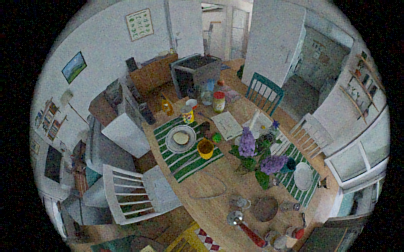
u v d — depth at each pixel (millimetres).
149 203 1006
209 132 664
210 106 787
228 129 672
